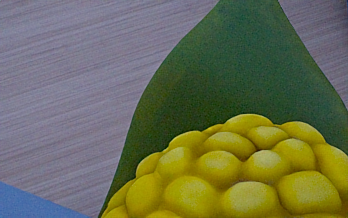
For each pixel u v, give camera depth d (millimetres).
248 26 107
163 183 83
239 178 81
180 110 107
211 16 107
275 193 79
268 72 106
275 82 106
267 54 106
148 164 88
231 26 107
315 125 106
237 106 106
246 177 80
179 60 106
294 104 106
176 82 106
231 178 81
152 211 82
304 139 87
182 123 107
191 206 78
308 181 79
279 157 81
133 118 106
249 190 78
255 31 107
